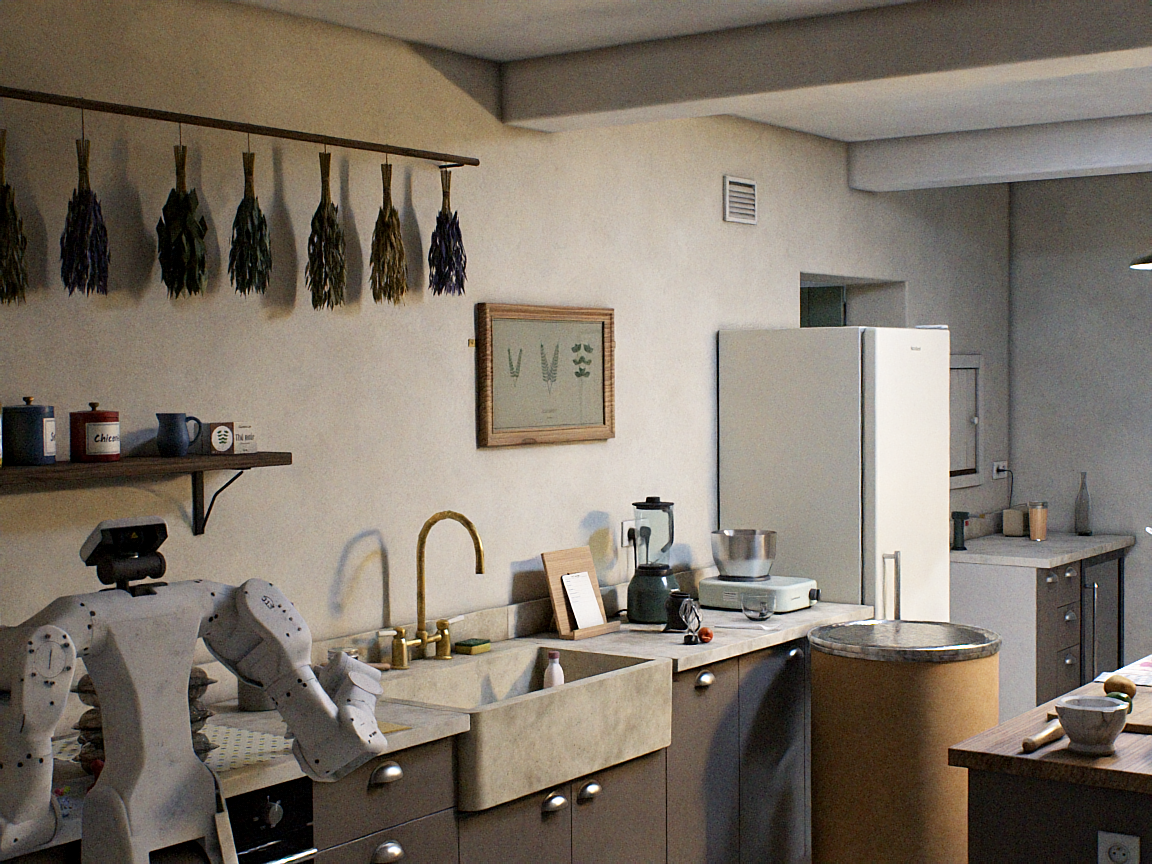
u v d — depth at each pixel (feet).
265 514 13.871
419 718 12.715
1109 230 25.914
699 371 19.325
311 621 14.324
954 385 25.209
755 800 16.716
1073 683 24.087
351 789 12.008
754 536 18.192
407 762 12.490
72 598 8.911
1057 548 24.174
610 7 13.826
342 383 14.580
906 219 23.737
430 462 15.539
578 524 17.451
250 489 13.732
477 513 16.107
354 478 14.722
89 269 11.888
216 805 9.395
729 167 19.787
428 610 15.552
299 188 14.121
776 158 20.692
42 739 8.607
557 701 13.752
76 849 10.016
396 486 15.166
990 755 11.410
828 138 21.790
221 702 13.400
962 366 25.291
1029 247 26.672
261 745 11.828
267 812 11.162
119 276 12.622
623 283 18.043
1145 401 25.690
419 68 15.320
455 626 15.759
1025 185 26.672
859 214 22.547
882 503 18.572
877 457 18.470
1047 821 11.229
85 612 8.869
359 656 14.708
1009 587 23.226
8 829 8.571
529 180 16.676
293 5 13.646
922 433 19.392
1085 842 11.081
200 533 13.278
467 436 15.966
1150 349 25.616
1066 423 26.429
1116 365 25.930
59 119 12.163
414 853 12.571
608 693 14.346
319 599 14.398
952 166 21.386
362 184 14.739
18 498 11.938
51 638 8.608
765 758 16.865
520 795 13.391
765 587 17.933
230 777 10.913
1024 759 11.269
